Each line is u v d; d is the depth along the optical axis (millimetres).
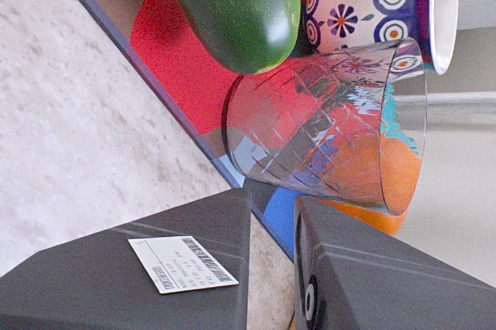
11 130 143
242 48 158
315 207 88
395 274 56
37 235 154
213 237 62
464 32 657
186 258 52
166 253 53
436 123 563
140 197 193
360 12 251
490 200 463
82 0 158
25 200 149
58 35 154
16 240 147
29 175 149
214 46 163
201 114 217
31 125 148
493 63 590
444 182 501
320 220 78
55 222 159
